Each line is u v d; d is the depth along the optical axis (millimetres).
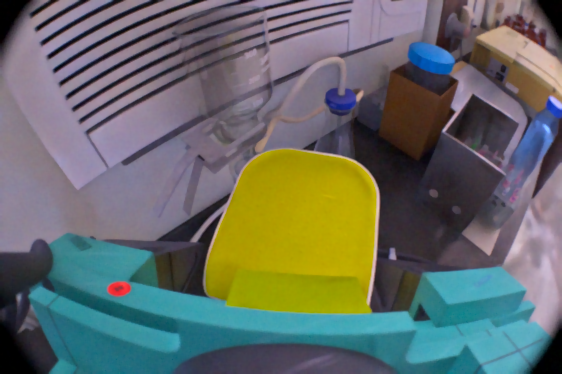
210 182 544
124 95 225
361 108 686
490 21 918
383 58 651
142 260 78
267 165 159
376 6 345
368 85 685
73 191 346
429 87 602
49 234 345
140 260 78
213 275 132
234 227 142
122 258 77
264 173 157
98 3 149
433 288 76
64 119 189
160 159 432
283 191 151
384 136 670
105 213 413
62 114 184
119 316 56
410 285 92
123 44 202
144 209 470
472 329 63
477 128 525
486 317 67
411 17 413
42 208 315
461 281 77
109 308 55
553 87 500
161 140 320
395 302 104
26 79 140
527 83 587
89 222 397
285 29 288
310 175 155
